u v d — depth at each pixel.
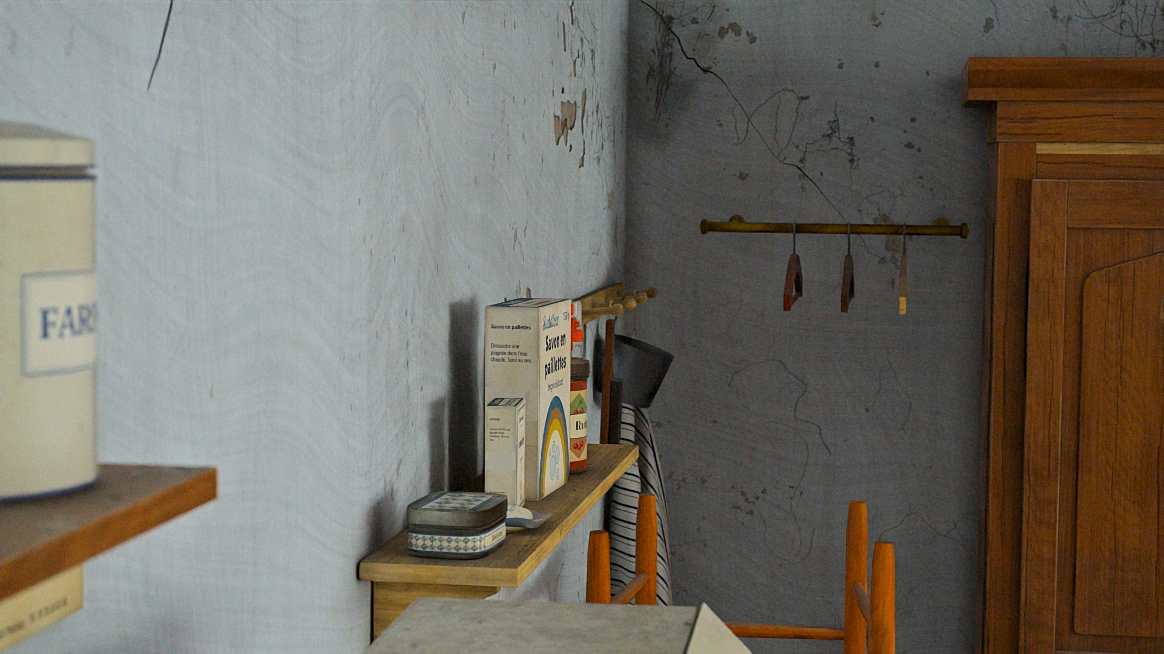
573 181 3.472
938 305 4.040
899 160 4.034
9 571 0.842
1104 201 3.458
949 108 4.012
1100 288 3.472
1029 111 3.484
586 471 2.798
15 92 1.312
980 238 4.018
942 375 4.050
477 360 2.743
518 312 2.539
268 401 1.841
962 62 4.002
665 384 4.141
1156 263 3.454
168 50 1.576
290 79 1.887
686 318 4.123
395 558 2.177
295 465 1.927
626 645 1.457
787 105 4.061
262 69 1.805
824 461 4.101
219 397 1.710
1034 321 3.491
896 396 4.067
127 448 1.511
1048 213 3.474
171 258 1.592
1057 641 3.535
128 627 1.522
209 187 1.674
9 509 0.955
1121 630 3.509
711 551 4.152
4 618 1.284
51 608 1.355
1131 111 3.457
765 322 4.098
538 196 3.156
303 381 1.947
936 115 4.017
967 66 3.479
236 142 1.739
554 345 2.610
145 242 1.537
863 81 4.034
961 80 3.908
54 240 0.969
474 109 2.691
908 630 4.099
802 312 4.085
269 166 1.829
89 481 1.004
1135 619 3.504
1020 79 3.453
